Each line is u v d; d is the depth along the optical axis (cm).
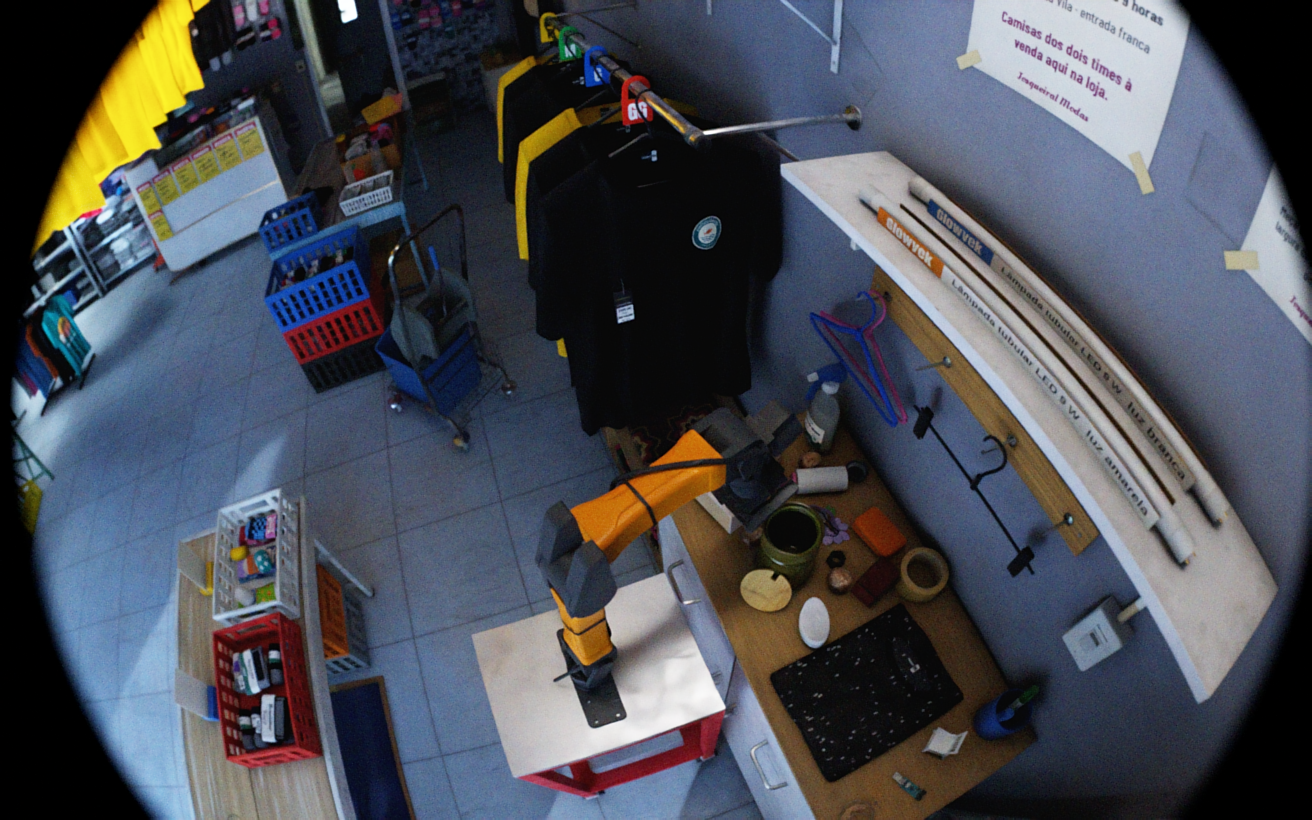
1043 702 80.0
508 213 355.7
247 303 322.9
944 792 78.6
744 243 125.7
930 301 60.4
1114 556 61.2
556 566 69.2
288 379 272.2
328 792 102.8
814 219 114.8
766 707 92.8
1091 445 46.7
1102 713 64.6
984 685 90.5
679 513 118.5
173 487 228.1
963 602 101.5
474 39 434.9
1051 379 50.2
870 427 120.6
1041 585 78.0
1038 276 60.8
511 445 239.1
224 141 305.0
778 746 89.5
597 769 132.7
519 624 104.9
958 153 69.8
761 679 96.2
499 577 201.9
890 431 113.3
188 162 298.2
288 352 286.1
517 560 206.2
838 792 81.6
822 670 94.8
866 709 89.1
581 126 111.0
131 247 377.7
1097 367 52.1
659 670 98.8
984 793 102.1
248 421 254.6
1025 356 53.1
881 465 120.5
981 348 55.7
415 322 190.1
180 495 224.9
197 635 126.1
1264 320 32.4
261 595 132.9
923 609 101.9
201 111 285.1
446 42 426.2
